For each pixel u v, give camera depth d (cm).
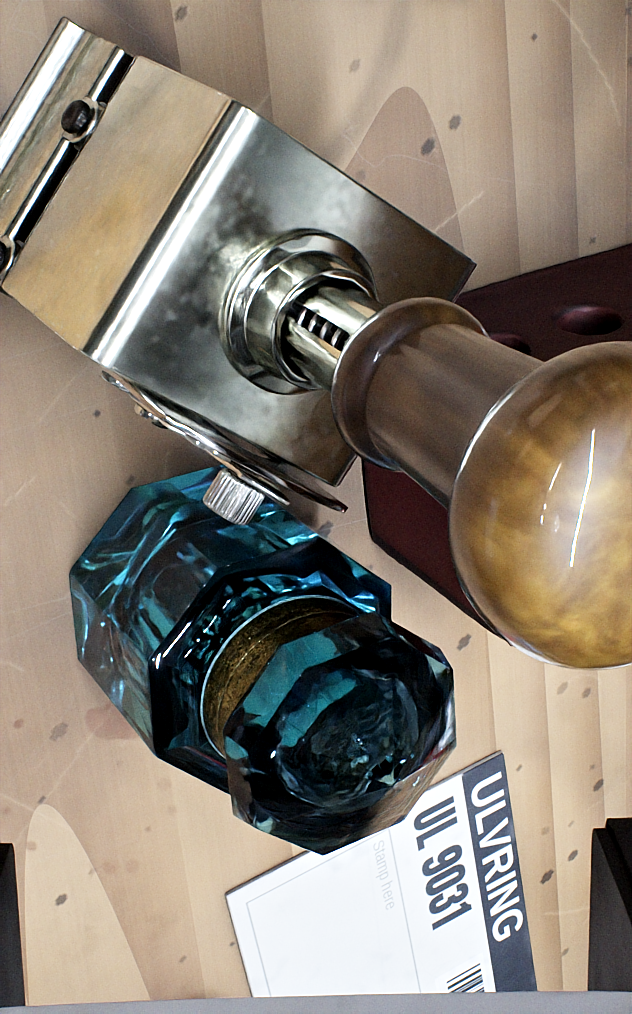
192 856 38.6
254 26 31.4
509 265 36.3
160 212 25.5
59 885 37.1
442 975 44.2
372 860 41.3
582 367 19.9
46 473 32.9
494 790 42.4
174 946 39.5
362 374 23.5
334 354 24.7
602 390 19.6
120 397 33.1
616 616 20.2
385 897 42.0
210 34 31.0
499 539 19.7
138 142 26.7
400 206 34.4
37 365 31.9
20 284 27.7
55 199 27.9
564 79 35.1
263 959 40.8
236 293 26.0
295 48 31.9
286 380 26.3
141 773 37.0
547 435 19.5
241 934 40.1
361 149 33.5
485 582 20.1
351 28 32.3
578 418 19.4
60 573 34.0
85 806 36.6
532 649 20.5
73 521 33.7
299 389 27.3
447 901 43.2
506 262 36.3
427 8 32.9
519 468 19.5
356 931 42.0
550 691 42.2
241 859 39.4
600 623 20.1
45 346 31.9
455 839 42.4
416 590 38.7
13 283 27.9
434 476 22.2
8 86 29.6
